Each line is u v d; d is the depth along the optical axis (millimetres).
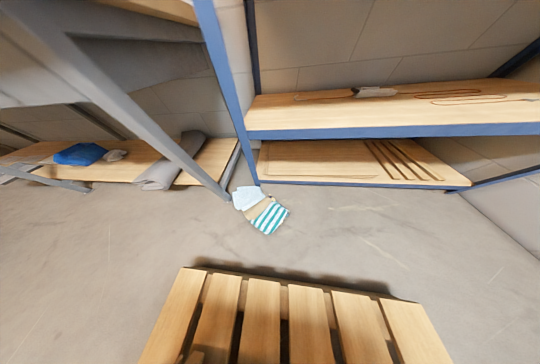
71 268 595
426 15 433
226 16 476
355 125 364
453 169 676
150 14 262
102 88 194
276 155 869
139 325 444
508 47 481
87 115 932
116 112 225
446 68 551
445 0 404
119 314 469
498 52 495
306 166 763
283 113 481
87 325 456
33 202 938
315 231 613
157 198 856
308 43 520
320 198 741
